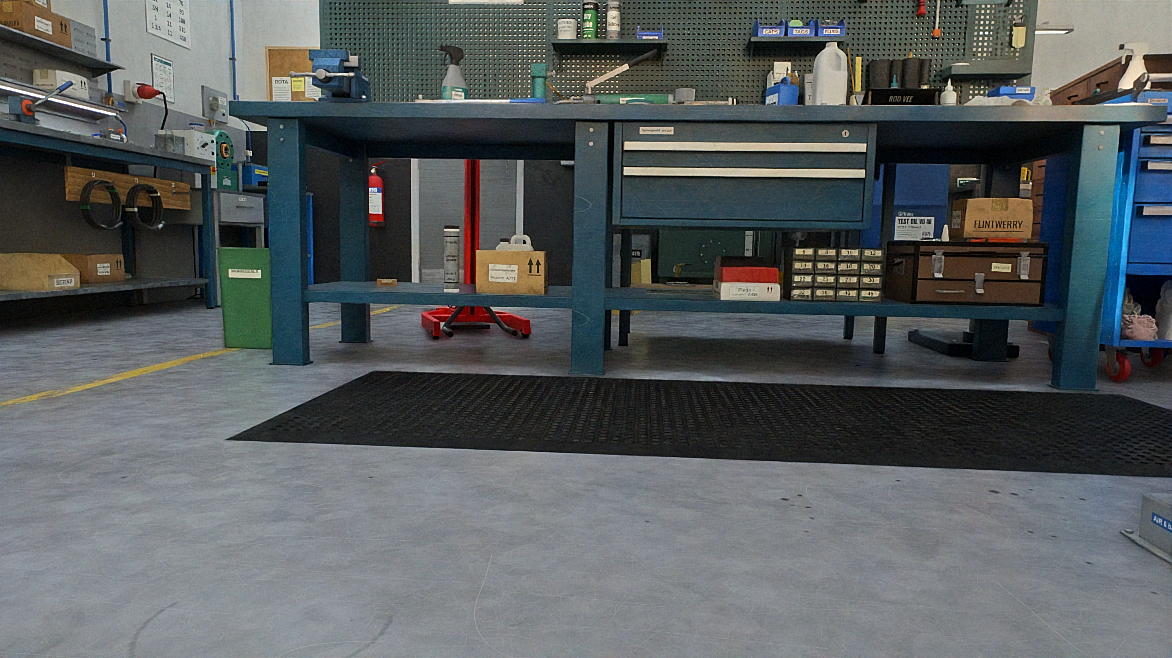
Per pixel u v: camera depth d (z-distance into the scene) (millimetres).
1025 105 2463
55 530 1190
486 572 1063
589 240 2636
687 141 2577
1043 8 5766
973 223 2619
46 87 4085
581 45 3136
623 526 1245
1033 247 2574
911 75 3097
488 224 6240
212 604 958
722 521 1277
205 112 5690
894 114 2492
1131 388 2624
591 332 2669
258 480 1447
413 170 6222
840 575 1077
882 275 2638
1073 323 2548
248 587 1006
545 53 3254
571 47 3171
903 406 2194
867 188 2551
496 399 2183
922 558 1143
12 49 3982
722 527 1250
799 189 2569
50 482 1417
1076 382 2567
